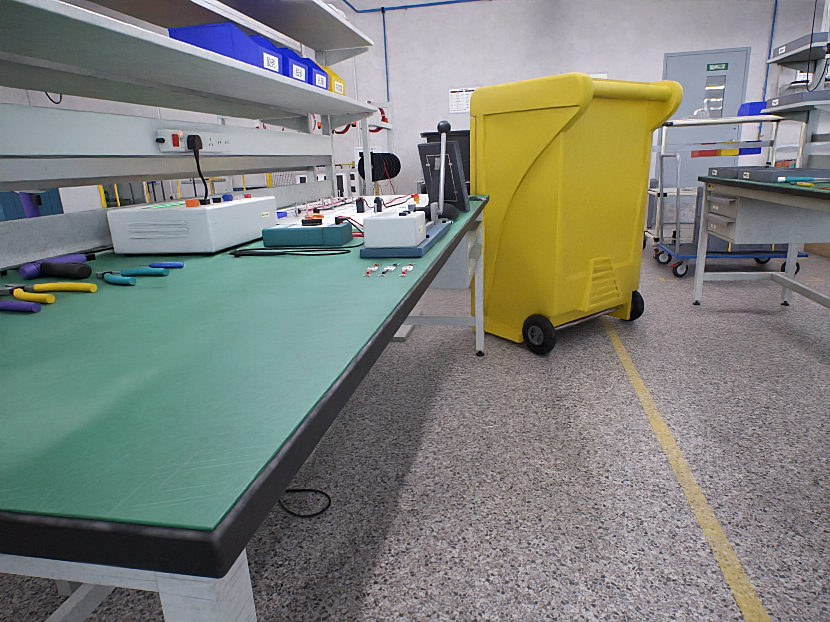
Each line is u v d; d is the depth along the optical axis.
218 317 0.646
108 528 0.276
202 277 0.891
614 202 2.726
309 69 1.739
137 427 0.376
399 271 0.864
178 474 0.315
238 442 0.349
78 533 0.280
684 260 4.075
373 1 6.986
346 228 1.192
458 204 1.751
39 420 0.394
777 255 3.913
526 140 2.476
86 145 1.113
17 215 7.630
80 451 0.347
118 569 0.332
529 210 2.569
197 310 0.683
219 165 1.621
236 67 1.242
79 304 0.744
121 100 1.690
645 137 2.765
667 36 6.476
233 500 0.288
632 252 2.902
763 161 6.652
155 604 1.239
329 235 1.159
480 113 2.653
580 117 2.427
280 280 0.839
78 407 0.413
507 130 2.556
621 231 2.819
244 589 0.350
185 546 0.269
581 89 2.183
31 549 0.291
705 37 6.405
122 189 7.531
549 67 6.811
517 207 2.626
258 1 1.675
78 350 0.548
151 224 1.109
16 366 0.510
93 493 0.301
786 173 2.358
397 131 7.387
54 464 0.333
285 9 1.775
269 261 1.012
